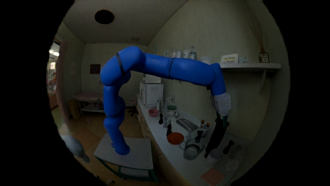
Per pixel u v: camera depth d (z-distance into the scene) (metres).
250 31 0.215
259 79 0.217
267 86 0.157
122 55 0.199
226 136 0.348
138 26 1.476
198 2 0.559
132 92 2.619
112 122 0.283
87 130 0.691
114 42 2.124
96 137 0.689
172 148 0.357
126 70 0.207
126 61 0.199
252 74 0.265
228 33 0.385
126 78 0.298
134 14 1.024
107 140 0.341
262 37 0.139
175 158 0.270
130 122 1.660
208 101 0.578
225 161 0.149
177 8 0.934
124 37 1.926
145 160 0.279
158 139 0.442
